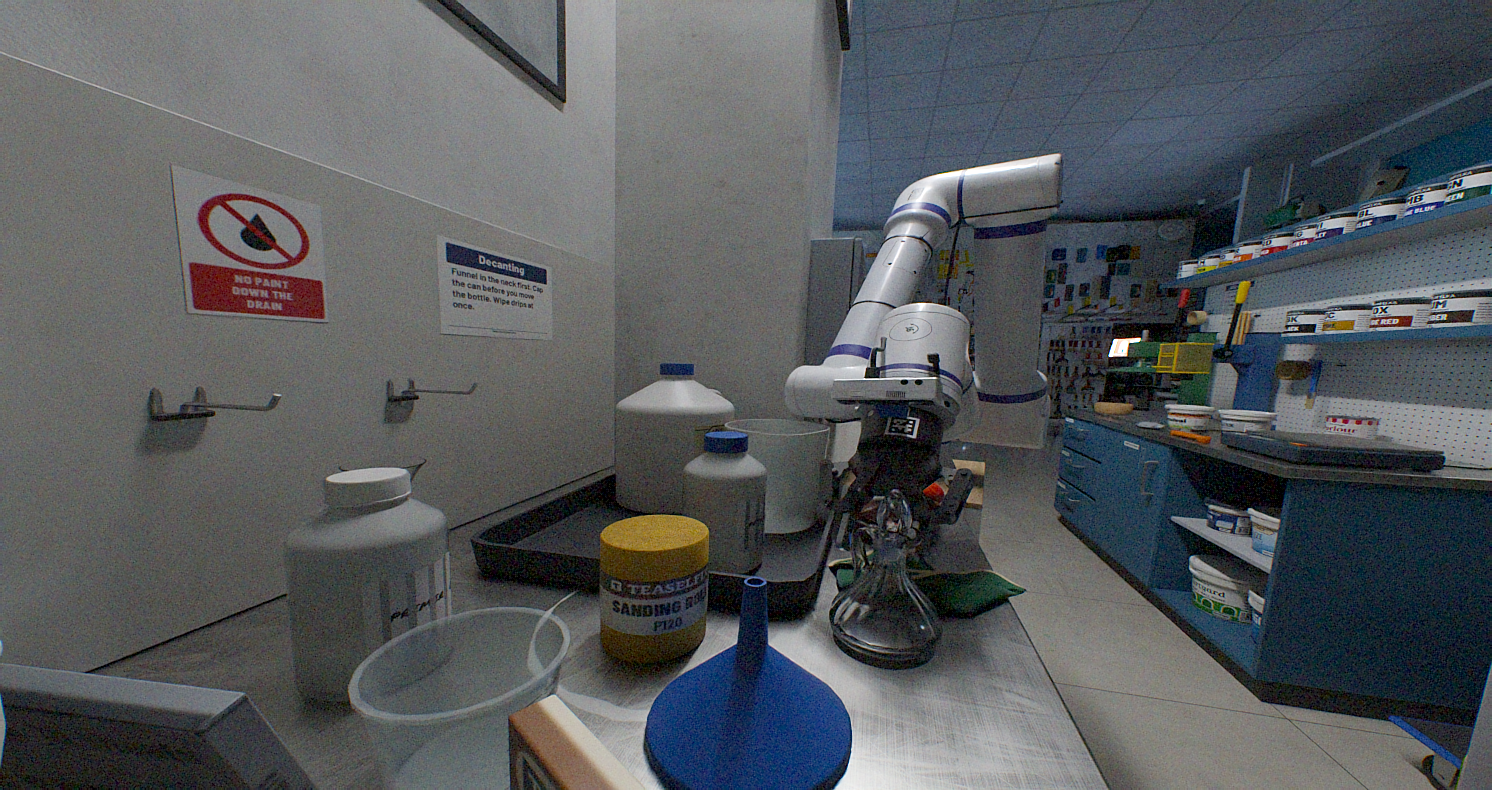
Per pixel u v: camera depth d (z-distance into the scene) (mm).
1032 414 1037
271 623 410
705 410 694
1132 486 2001
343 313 487
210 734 161
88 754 174
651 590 360
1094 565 2247
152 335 360
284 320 439
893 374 483
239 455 415
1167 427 1922
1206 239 8323
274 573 446
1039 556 2336
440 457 609
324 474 481
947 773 277
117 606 354
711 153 946
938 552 598
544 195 797
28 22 316
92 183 328
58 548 326
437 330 591
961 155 5706
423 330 573
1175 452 1768
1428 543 1214
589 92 892
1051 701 338
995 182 830
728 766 258
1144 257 7402
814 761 267
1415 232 1453
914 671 367
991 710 328
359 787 259
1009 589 488
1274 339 1804
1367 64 3840
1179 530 1795
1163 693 1376
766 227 939
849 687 347
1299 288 1971
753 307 964
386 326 530
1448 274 1452
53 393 319
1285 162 5687
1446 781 1056
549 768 141
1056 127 4978
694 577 376
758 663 290
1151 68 3958
